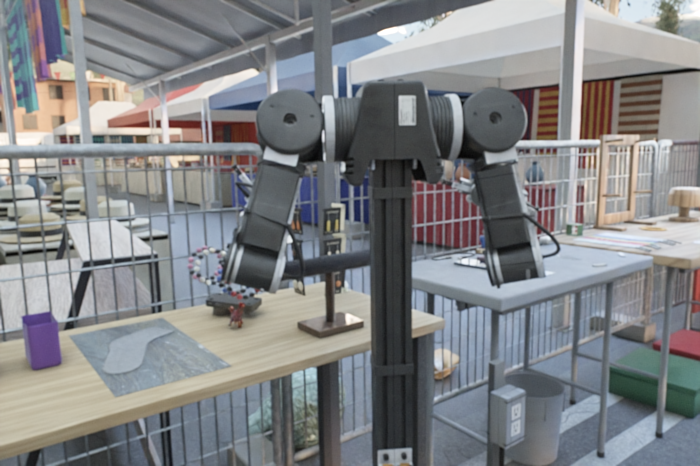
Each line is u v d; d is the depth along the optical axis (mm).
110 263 1436
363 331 1186
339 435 1776
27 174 1256
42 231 1288
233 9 5596
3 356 1079
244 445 1962
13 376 979
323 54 1583
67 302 1594
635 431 2197
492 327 1607
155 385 927
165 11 6087
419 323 1233
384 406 900
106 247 1616
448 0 4207
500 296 1444
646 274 3159
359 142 800
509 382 2135
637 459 2002
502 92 825
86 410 842
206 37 6493
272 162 805
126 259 1455
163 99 8855
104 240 1751
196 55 7489
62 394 901
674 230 2502
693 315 3677
